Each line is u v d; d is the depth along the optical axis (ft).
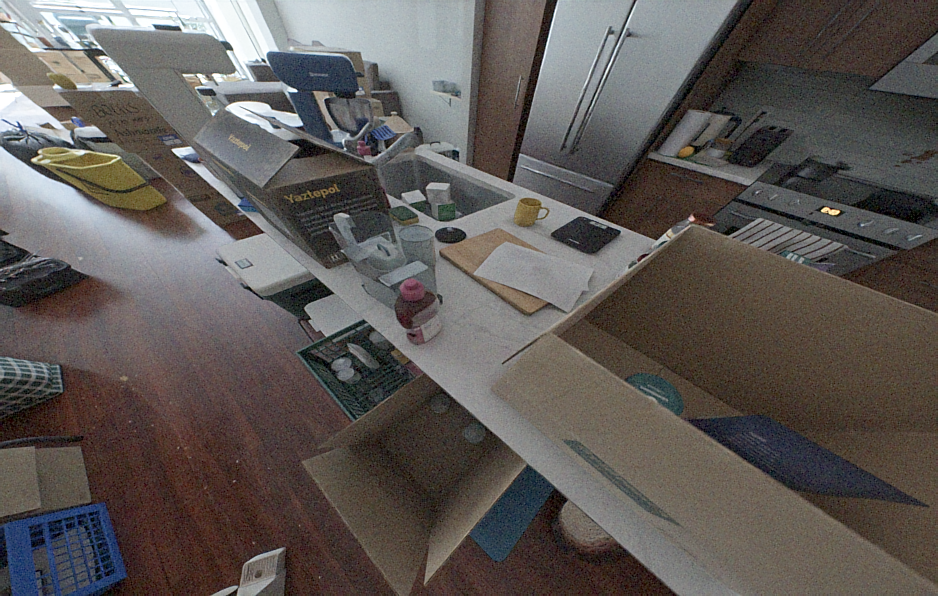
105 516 2.937
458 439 2.888
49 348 4.238
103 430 3.523
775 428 0.878
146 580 2.665
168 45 1.699
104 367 4.097
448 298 1.952
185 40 1.725
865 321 0.875
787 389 1.214
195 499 3.116
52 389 3.729
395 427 2.924
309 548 2.908
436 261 2.236
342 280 1.997
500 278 2.020
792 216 4.283
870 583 0.421
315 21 10.522
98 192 6.527
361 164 1.668
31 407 3.645
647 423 0.561
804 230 4.213
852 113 4.215
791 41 3.648
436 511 2.194
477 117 6.800
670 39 3.514
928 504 0.808
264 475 3.322
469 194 3.797
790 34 3.617
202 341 4.526
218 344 4.510
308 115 3.449
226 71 1.931
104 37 1.556
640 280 1.356
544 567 2.945
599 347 1.720
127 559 2.752
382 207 1.953
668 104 3.968
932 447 0.915
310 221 1.660
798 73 4.284
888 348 0.882
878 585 0.413
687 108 4.376
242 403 3.888
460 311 1.874
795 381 1.166
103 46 1.581
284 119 8.838
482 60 5.740
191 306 5.008
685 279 1.194
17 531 2.378
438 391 3.060
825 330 0.966
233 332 4.692
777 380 1.219
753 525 0.530
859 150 4.408
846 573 0.442
